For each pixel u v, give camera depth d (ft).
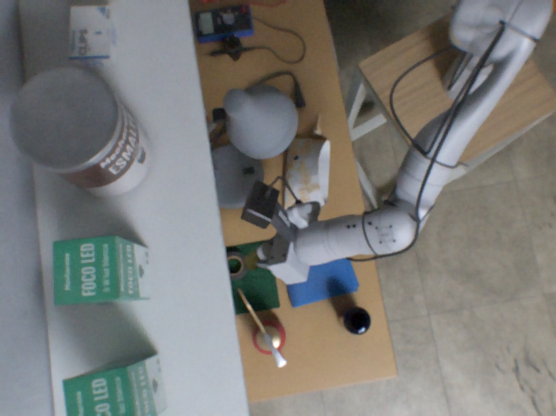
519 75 4.100
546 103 4.058
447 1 6.831
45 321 1.890
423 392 5.965
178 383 1.828
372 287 3.576
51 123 1.556
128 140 1.679
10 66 1.947
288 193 3.611
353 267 3.600
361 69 4.111
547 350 6.045
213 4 3.954
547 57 6.689
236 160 3.643
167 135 1.989
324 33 3.910
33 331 1.788
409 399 5.952
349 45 6.725
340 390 5.971
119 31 2.065
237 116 2.394
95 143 1.544
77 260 1.527
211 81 3.844
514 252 6.247
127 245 1.650
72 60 1.969
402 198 2.523
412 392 5.965
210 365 1.838
